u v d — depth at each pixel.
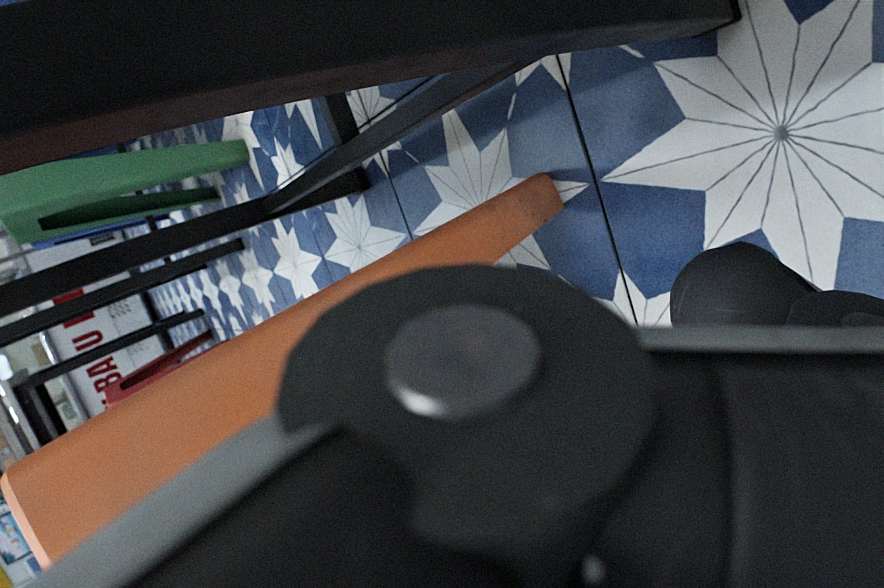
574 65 0.399
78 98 0.101
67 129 0.105
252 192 1.058
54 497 0.256
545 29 0.188
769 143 0.315
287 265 1.068
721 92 0.325
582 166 0.431
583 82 0.399
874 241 0.289
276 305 1.236
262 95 0.139
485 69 0.274
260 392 0.318
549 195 0.457
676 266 0.402
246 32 0.123
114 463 0.274
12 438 3.083
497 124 0.484
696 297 0.072
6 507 4.182
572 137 0.427
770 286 0.065
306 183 0.496
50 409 2.065
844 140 0.281
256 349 0.322
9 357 4.374
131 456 0.279
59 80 0.099
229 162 0.974
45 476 0.257
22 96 0.095
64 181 0.823
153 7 0.111
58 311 1.010
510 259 0.544
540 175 0.462
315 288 1.000
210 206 1.347
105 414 0.281
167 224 1.918
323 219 0.851
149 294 3.378
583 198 0.444
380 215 0.709
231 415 0.308
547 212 0.452
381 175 0.668
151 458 0.283
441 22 0.160
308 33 0.133
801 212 0.316
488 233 0.419
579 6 0.201
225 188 1.188
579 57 0.393
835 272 0.313
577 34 0.203
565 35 0.198
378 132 0.372
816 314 0.059
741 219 0.349
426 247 0.391
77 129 0.108
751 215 0.342
